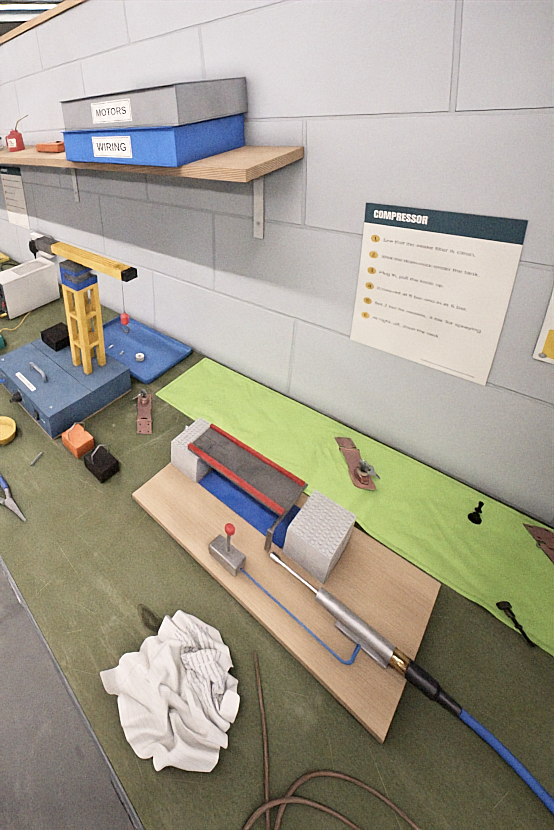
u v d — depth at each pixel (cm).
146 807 31.0
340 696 34.9
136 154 74.7
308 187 68.8
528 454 46.1
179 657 42.2
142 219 114.1
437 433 56.6
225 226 88.7
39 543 61.8
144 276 119.8
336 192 64.3
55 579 55.3
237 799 30.4
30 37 137.7
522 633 35.7
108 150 81.5
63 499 69.8
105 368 96.6
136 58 98.4
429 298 54.3
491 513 48.5
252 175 57.9
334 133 62.0
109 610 49.7
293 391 81.3
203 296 100.2
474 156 45.7
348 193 62.4
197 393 90.8
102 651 44.9
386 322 61.0
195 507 61.6
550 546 42.0
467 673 34.4
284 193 73.5
